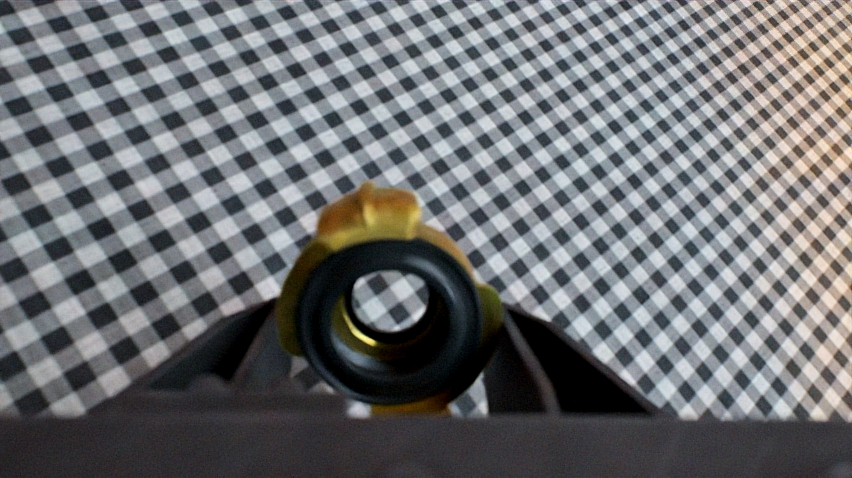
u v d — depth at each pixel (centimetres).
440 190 20.9
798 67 30.3
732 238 24.2
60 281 16.0
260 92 20.2
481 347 10.9
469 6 24.9
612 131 24.6
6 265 15.8
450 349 10.6
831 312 24.3
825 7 33.3
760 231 24.9
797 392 22.1
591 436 5.1
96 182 17.4
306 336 10.5
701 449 5.1
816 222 26.1
